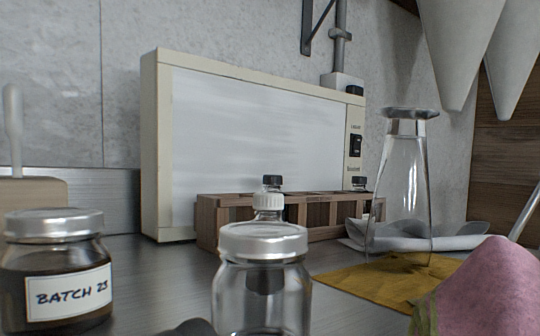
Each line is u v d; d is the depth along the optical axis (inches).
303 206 19.78
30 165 17.82
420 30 39.90
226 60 24.46
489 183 50.69
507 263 9.73
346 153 26.49
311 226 22.40
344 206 23.61
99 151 19.84
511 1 37.12
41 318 8.25
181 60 17.51
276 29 26.94
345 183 26.79
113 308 10.47
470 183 52.54
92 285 8.90
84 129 19.23
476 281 9.94
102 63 19.46
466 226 24.54
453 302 10.05
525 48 38.56
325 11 27.09
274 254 7.61
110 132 20.11
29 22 17.18
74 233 8.57
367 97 35.00
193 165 18.67
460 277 10.59
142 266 14.49
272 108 21.68
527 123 46.95
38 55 17.55
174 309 10.66
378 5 34.58
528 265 9.89
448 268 16.57
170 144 17.62
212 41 23.61
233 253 7.61
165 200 17.76
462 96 32.26
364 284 13.77
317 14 29.50
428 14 31.19
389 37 36.28
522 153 47.63
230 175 20.24
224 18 24.00
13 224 8.12
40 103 17.82
